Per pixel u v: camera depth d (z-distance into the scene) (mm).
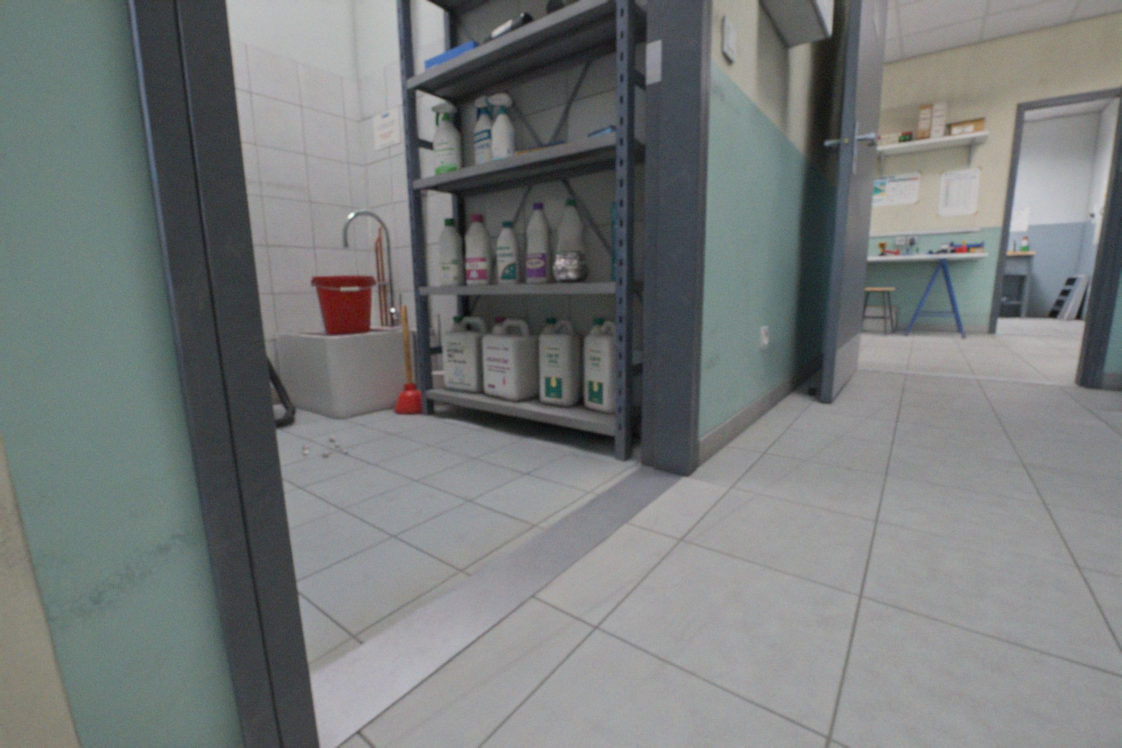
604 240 1555
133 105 328
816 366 2647
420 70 1974
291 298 2115
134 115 329
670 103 1105
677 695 569
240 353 389
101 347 328
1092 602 708
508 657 635
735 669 607
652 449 1291
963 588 754
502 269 1654
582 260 1415
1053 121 6252
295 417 1881
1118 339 2068
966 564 819
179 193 346
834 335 1895
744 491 1139
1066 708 531
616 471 1279
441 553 891
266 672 429
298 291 2136
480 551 897
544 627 692
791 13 1416
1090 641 630
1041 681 570
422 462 1367
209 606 397
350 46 2209
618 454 1355
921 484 1155
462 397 1738
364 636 676
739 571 819
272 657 432
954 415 1754
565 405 1558
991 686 566
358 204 2319
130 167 330
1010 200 4323
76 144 307
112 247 327
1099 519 958
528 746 508
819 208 2340
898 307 4988
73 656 329
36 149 293
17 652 307
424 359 1842
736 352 1482
